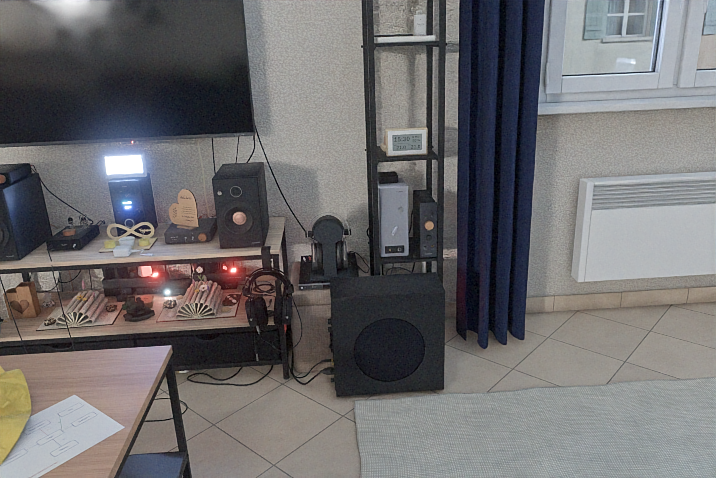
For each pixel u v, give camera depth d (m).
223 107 2.154
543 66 2.299
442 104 1.989
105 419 1.262
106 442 1.190
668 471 1.665
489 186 2.069
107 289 2.370
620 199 2.454
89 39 2.051
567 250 2.555
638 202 2.463
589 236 2.431
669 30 2.260
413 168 2.394
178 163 2.332
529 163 2.094
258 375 2.231
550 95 2.338
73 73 2.085
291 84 2.257
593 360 2.240
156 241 2.158
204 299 2.164
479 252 2.276
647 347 2.315
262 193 2.095
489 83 1.963
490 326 2.416
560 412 1.939
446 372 2.201
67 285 2.474
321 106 2.291
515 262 2.259
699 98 2.297
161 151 2.312
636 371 2.158
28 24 2.024
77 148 2.290
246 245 2.046
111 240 2.111
